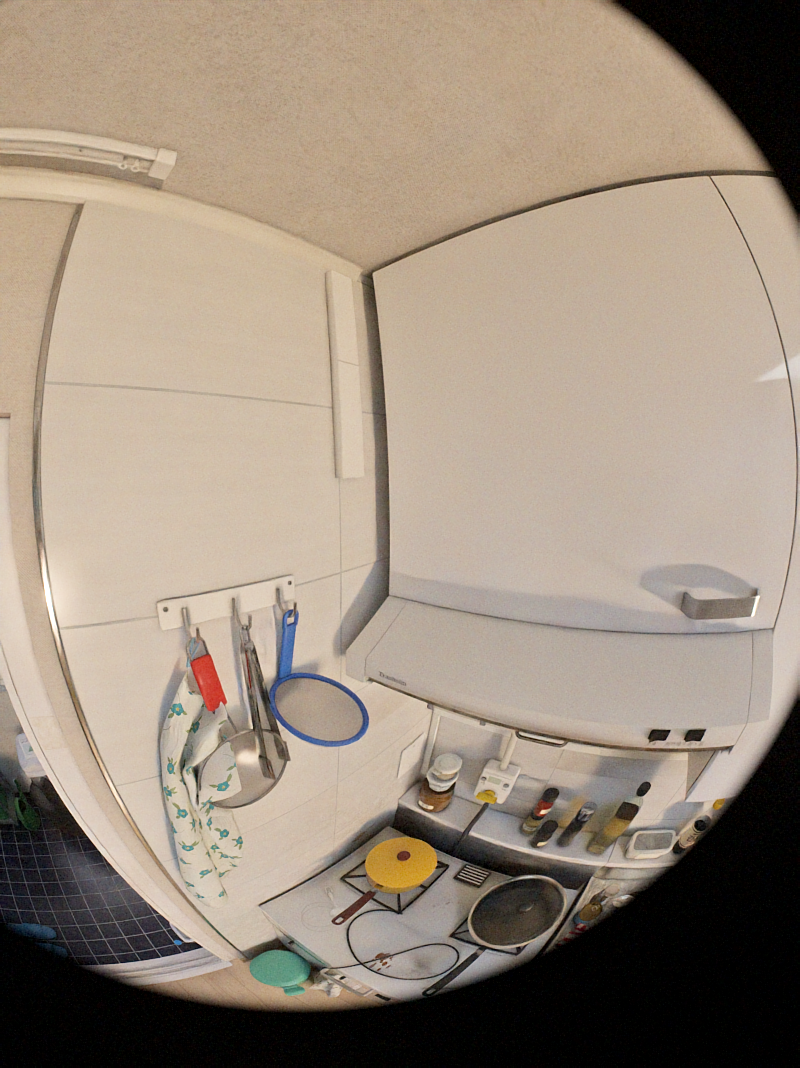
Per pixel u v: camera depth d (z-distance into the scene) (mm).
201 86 189
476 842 425
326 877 428
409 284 506
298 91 208
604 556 287
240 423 429
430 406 489
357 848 548
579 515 318
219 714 324
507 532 394
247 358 439
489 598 405
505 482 399
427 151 282
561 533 335
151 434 358
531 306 356
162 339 368
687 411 205
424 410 497
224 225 415
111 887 468
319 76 188
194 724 332
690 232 148
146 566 344
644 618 230
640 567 247
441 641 409
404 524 524
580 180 247
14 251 252
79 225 294
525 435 377
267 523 446
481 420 426
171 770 277
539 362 357
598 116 132
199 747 299
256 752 389
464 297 433
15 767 921
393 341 537
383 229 457
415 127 247
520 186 303
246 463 432
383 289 547
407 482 521
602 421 296
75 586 292
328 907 311
